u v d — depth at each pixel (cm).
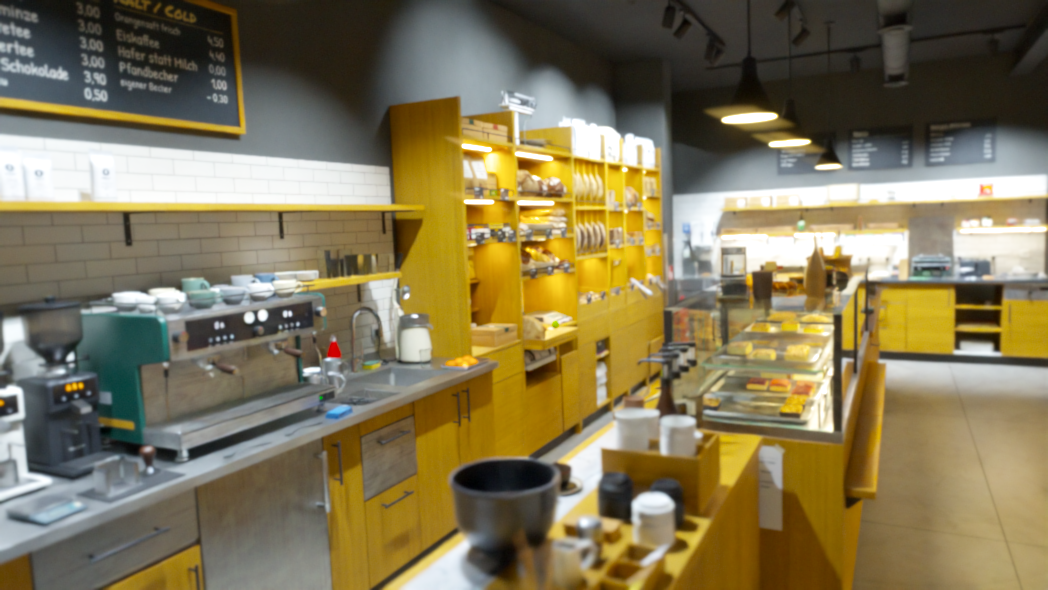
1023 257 775.7
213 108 310.5
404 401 322.4
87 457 239.0
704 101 915.7
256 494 253.4
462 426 373.2
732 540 206.7
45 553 190.7
